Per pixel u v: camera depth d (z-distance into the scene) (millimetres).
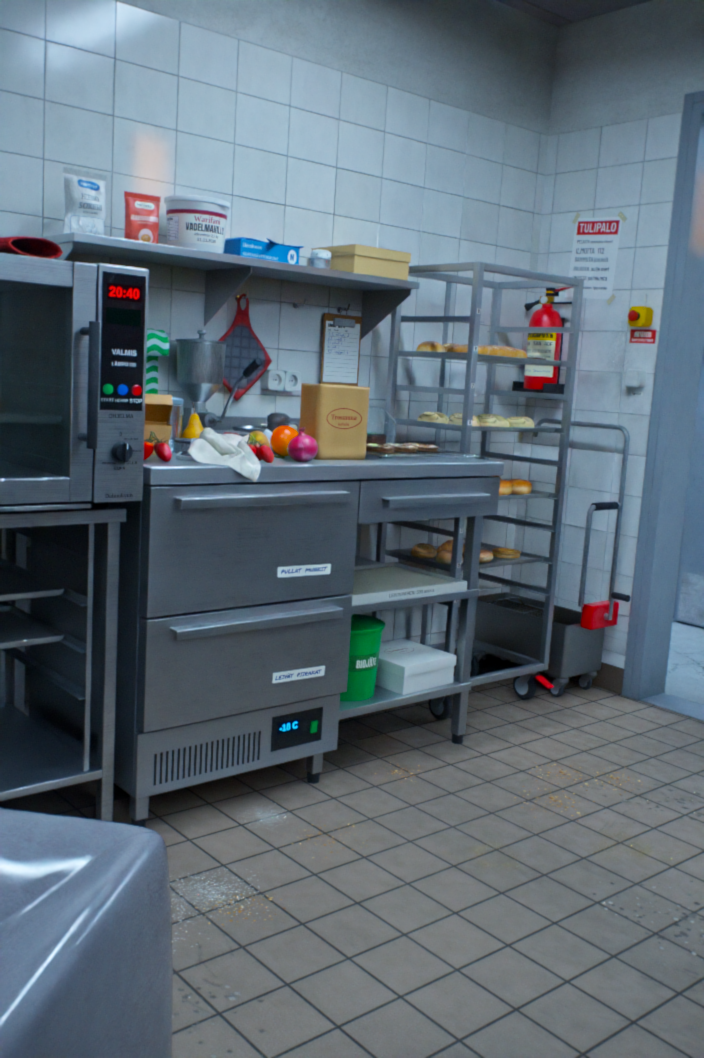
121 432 2188
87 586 2283
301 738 2704
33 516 2146
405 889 2253
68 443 2124
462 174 3665
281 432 2658
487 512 3006
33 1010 646
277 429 2671
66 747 2485
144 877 832
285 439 2653
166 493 2292
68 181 2591
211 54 2949
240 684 2512
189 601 2377
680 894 2305
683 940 2112
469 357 3146
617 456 3762
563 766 3041
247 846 2410
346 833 2510
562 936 2099
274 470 2471
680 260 3508
